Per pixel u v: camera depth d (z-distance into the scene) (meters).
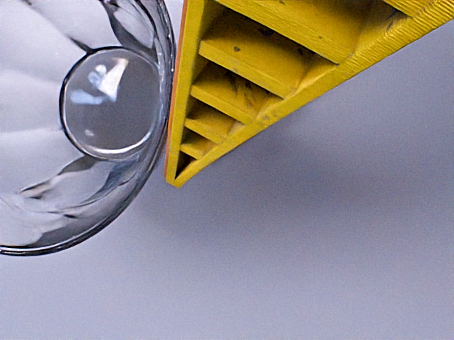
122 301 0.183
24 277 0.186
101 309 0.184
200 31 0.051
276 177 0.176
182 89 0.064
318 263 0.177
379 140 0.172
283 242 0.177
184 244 0.180
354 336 0.178
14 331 0.188
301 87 0.051
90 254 0.183
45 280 0.185
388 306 0.176
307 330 0.179
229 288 0.180
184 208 0.179
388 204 0.173
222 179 0.177
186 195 0.178
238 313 0.180
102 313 0.184
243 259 0.179
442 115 0.170
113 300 0.183
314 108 0.173
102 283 0.183
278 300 0.179
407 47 0.169
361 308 0.177
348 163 0.173
